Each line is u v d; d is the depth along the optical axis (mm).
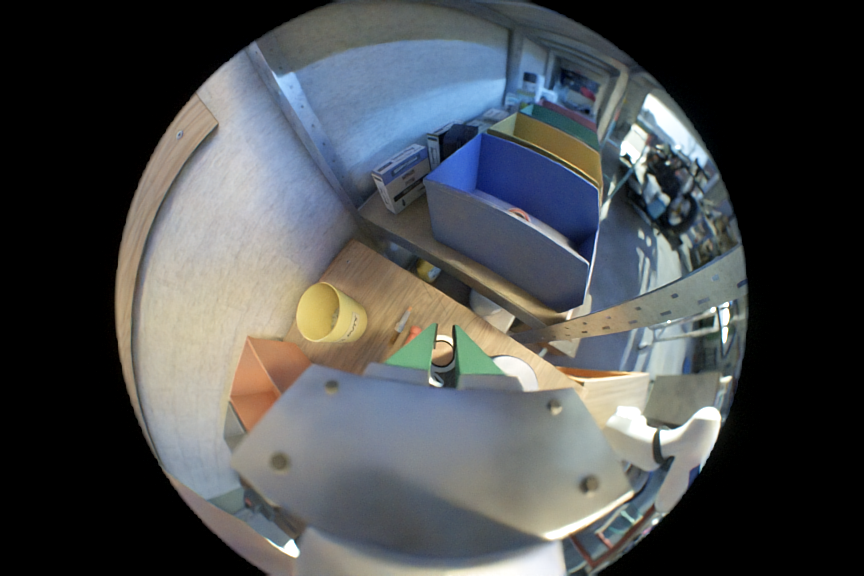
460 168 212
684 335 388
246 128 70
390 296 320
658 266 1033
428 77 194
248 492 161
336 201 285
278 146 129
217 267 140
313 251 307
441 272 687
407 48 105
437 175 180
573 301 188
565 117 220
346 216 329
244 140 80
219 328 171
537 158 177
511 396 61
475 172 260
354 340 301
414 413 53
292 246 257
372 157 280
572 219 224
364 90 151
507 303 266
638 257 1098
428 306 309
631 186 1350
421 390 63
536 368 264
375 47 79
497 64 233
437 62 163
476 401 59
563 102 481
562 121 236
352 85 130
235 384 187
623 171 1404
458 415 53
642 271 1059
